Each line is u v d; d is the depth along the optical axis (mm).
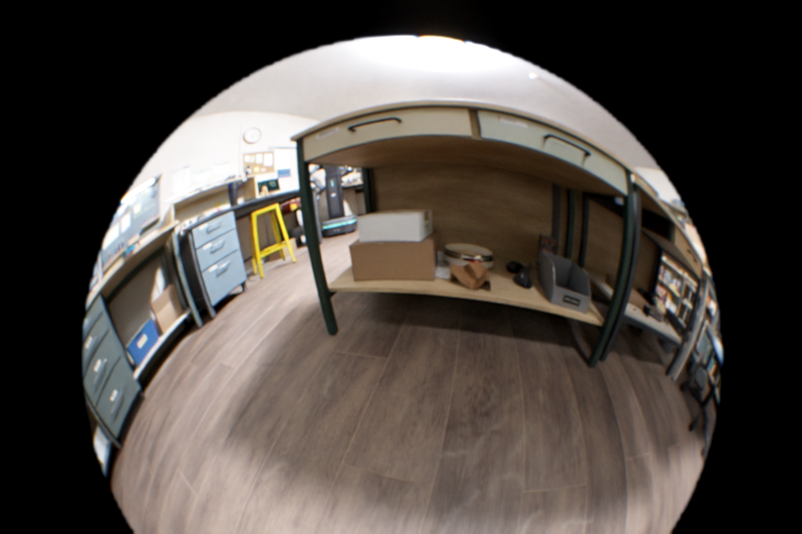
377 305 919
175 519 165
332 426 504
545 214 665
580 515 238
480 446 439
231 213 932
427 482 391
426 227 603
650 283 502
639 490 176
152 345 652
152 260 552
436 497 364
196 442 421
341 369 650
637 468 232
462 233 884
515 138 220
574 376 545
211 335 942
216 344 851
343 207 2318
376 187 810
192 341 944
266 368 677
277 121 956
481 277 602
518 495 333
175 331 1074
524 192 634
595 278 614
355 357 685
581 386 511
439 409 525
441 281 659
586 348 636
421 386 583
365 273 684
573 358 605
